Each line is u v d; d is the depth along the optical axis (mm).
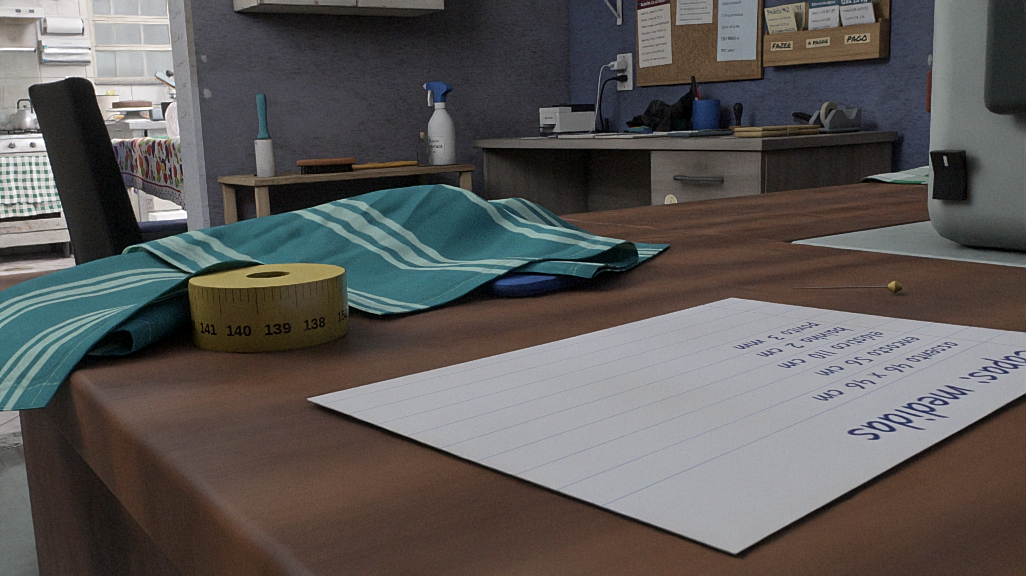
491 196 3179
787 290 317
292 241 374
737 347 241
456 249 383
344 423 193
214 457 176
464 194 405
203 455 177
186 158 2903
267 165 2692
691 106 2914
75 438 244
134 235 3060
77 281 343
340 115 3053
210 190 2853
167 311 270
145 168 3421
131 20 7184
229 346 257
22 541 2026
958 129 378
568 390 208
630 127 3021
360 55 3066
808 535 135
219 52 2820
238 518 149
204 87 2808
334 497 155
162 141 3231
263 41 2888
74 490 302
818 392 201
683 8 3012
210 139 2835
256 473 167
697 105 2868
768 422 182
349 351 254
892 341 241
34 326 284
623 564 129
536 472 161
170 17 2860
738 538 134
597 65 3403
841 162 2367
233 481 164
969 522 138
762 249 410
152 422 198
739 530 136
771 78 2798
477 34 3295
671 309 293
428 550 135
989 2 351
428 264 367
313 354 252
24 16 6343
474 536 139
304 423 194
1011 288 306
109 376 237
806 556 129
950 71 378
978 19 366
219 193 2869
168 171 3208
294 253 366
